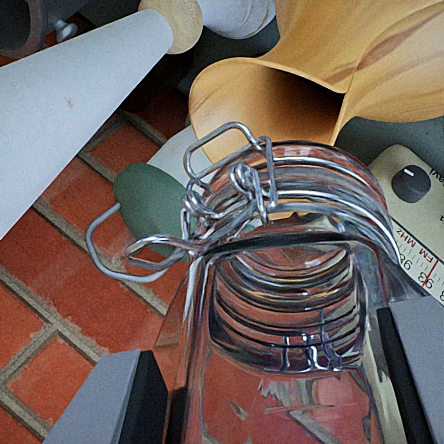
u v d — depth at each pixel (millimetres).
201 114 338
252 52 574
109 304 538
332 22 329
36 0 484
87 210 576
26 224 554
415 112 391
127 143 625
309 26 332
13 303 516
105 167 606
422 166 516
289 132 359
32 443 468
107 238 567
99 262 460
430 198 503
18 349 499
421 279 462
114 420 81
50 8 508
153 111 653
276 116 362
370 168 514
